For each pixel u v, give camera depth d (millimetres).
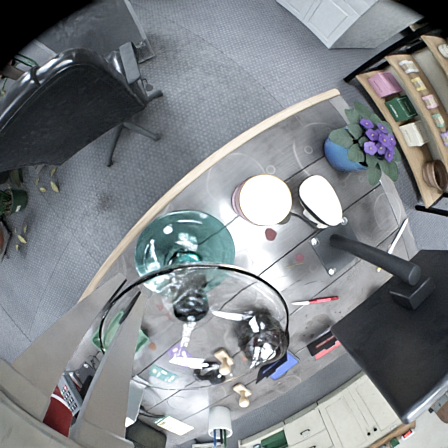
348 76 736
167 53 613
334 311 575
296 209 439
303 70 781
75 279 1296
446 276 228
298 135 358
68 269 1251
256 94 889
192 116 931
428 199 1138
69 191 995
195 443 2433
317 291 539
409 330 228
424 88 401
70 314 85
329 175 406
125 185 1078
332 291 545
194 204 411
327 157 374
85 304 98
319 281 527
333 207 356
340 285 539
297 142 366
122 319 124
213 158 370
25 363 50
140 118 873
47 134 295
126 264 448
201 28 505
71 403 451
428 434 1248
